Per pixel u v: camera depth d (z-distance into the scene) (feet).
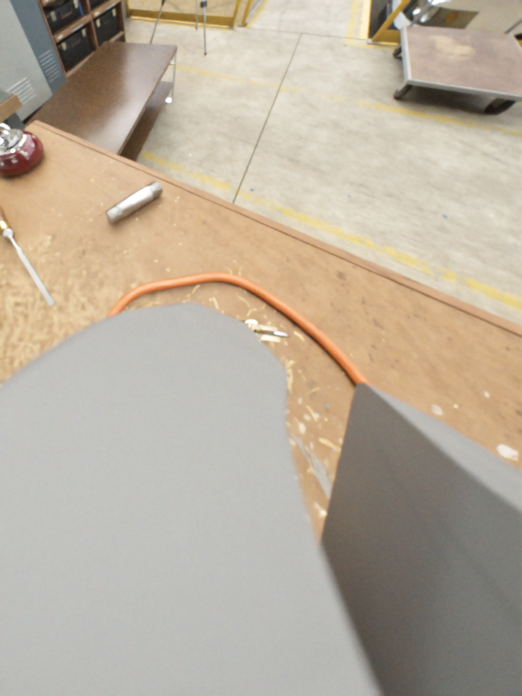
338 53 6.394
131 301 0.709
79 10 6.361
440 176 3.830
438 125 4.472
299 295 0.667
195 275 0.711
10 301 0.753
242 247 0.769
